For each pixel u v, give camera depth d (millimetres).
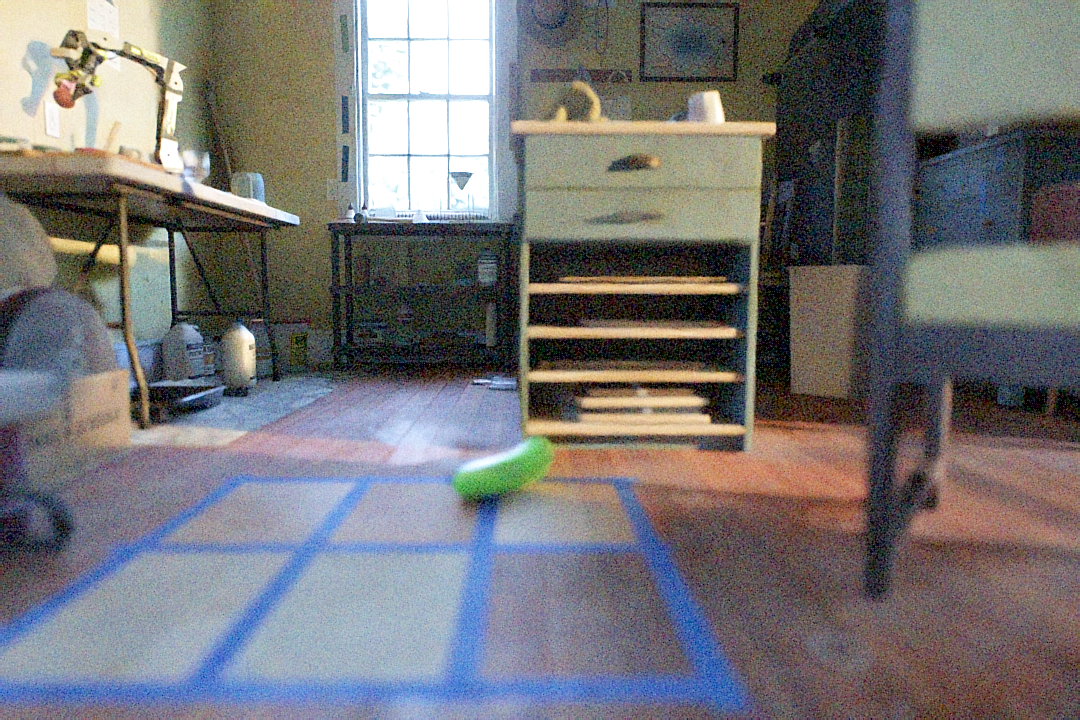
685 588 996
